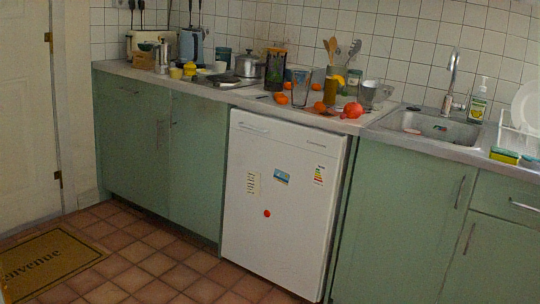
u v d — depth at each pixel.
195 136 1.963
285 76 2.065
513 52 1.599
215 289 1.885
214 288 1.891
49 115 2.125
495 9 1.595
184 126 1.989
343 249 1.647
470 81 1.735
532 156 1.290
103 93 2.288
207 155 1.950
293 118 1.603
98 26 2.223
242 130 1.765
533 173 1.167
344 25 1.991
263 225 1.834
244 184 1.838
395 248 1.517
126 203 2.547
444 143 1.377
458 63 1.663
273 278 1.880
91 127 2.375
